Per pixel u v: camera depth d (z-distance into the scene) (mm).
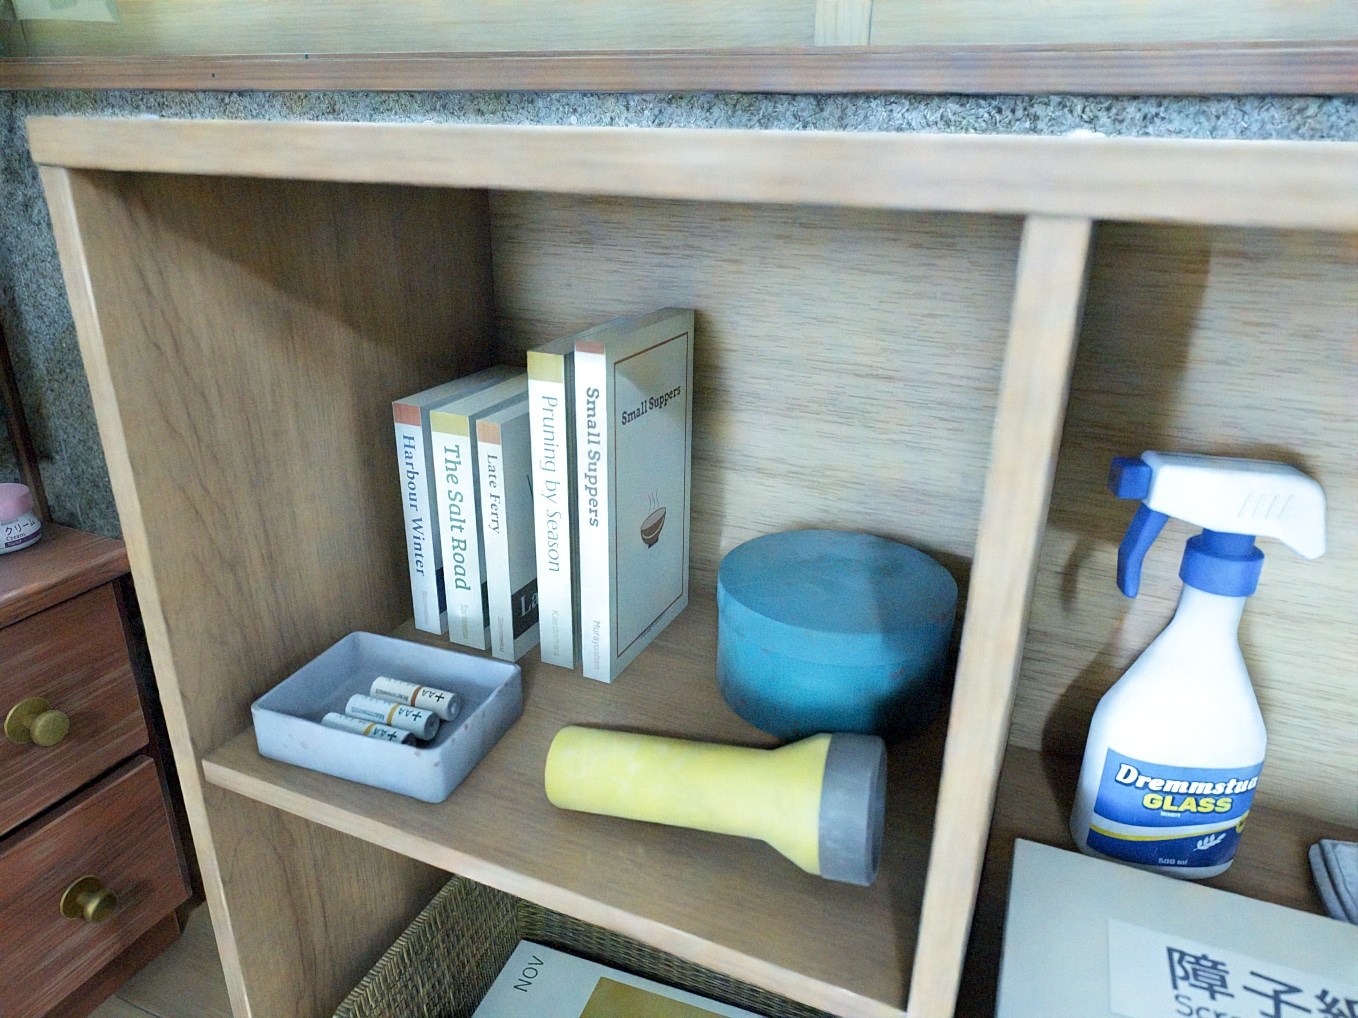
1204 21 462
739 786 401
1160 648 466
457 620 579
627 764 418
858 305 543
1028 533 262
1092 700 568
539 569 543
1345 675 506
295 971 569
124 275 395
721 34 589
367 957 634
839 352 557
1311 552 430
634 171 270
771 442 595
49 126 357
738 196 261
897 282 530
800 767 391
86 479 957
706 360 593
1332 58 425
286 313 478
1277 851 513
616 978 738
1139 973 376
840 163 246
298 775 465
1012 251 500
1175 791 467
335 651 522
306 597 525
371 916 631
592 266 603
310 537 520
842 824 375
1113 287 487
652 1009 713
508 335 647
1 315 921
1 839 836
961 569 573
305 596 524
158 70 697
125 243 393
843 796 377
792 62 518
